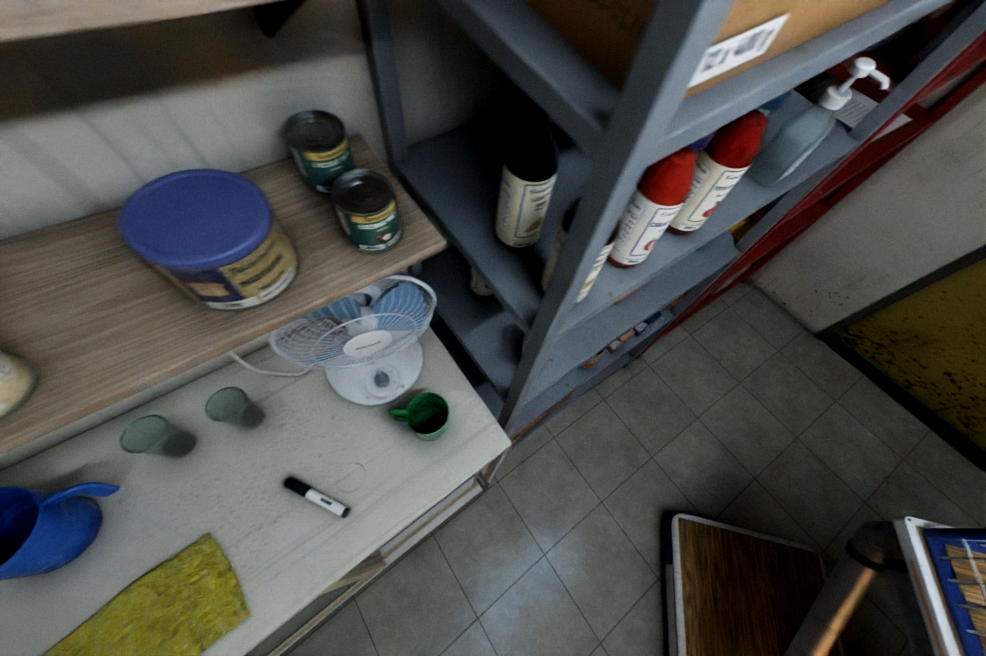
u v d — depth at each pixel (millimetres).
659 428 1845
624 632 1491
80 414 453
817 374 2061
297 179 619
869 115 848
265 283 497
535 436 1767
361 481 837
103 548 757
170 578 741
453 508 1511
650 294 1083
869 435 1941
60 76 451
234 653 708
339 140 555
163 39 470
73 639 700
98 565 746
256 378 913
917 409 2029
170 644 705
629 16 303
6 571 651
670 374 1977
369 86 633
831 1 359
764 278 2225
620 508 1672
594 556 1584
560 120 340
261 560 765
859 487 1825
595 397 1880
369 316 628
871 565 868
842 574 905
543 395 1317
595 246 395
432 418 904
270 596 744
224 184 477
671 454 1797
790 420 1933
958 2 1056
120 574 743
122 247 536
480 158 755
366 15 536
